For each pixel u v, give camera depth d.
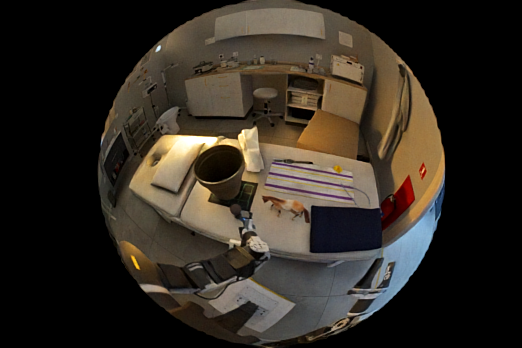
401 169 1.075
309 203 0.832
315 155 1.061
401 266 0.882
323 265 1.140
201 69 1.853
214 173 0.868
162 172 0.875
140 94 1.692
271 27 1.229
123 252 0.090
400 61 0.487
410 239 1.085
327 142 1.326
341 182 0.910
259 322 0.501
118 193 1.509
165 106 2.692
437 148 0.392
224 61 1.895
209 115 2.421
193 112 2.418
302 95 1.957
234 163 0.851
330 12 0.706
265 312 0.550
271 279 1.083
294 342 0.119
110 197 1.173
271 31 1.291
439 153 0.358
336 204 0.822
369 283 0.192
